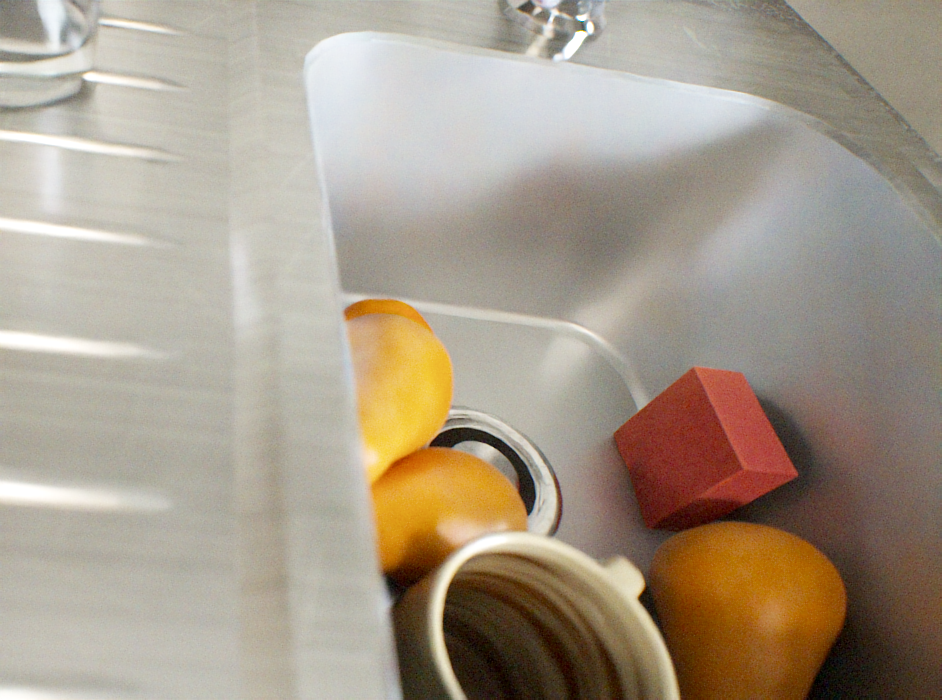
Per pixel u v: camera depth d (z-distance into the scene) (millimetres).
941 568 254
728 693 268
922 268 275
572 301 417
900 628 264
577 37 319
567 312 424
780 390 325
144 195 222
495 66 309
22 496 153
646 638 212
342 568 148
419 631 209
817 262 317
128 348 181
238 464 167
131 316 191
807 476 307
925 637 255
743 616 269
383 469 235
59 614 141
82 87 253
